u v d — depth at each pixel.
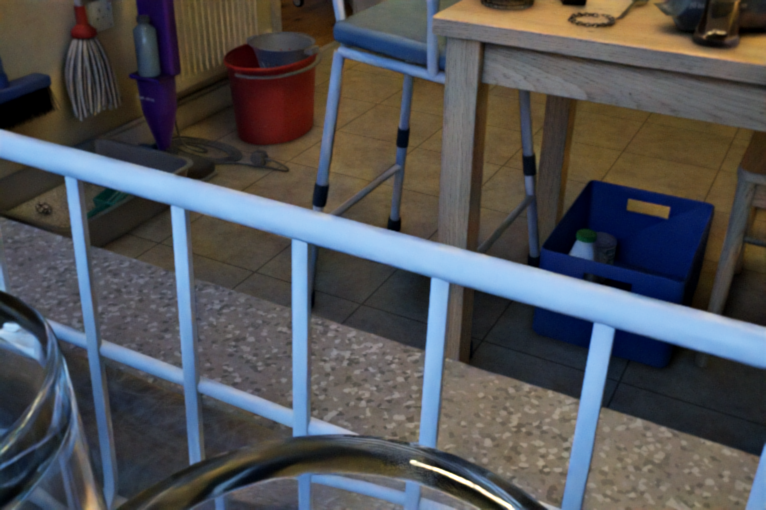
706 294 2.083
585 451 0.154
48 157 0.189
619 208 2.124
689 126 3.049
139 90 2.504
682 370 1.821
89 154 0.187
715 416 1.693
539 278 0.145
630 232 2.139
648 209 2.477
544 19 1.387
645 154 2.826
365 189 2.080
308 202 2.488
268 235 2.313
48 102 2.336
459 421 0.298
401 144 2.170
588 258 1.835
